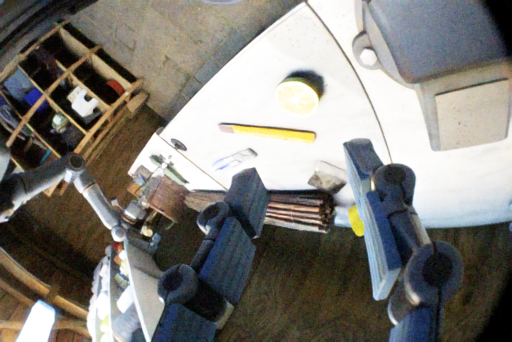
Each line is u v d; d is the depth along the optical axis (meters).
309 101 0.210
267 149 0.395
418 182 0.221
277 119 0.307
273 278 0.595
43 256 1.492
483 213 0.113
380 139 0.216
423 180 0.210
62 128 1.543
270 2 0.790
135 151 2.418
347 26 0.133
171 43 1.387
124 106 2.283
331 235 0.537
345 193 0.373
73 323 0.843
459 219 0.182
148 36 1.399
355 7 0.110
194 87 1.775
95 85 2.153
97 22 1.408
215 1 0.711
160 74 1.822
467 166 0.121
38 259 1.373
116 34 1.503
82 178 0.562
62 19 1.479
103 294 0.915
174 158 0.718
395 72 0.124
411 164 0.209
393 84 0.149
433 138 0.082
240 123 0.367
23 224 1.430
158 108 2.479
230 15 0.972
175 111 2.335
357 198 0.058
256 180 0.090
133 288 0.685
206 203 0.799
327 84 0.204
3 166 0.213
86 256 1.870
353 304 0.332
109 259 1.525
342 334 0.290
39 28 0.227
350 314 0.317
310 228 0.395
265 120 0.324
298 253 0.592
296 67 0.209
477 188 0.115
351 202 0.388
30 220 1.505
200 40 1.251
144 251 1.512
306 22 0.152
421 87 0.068
